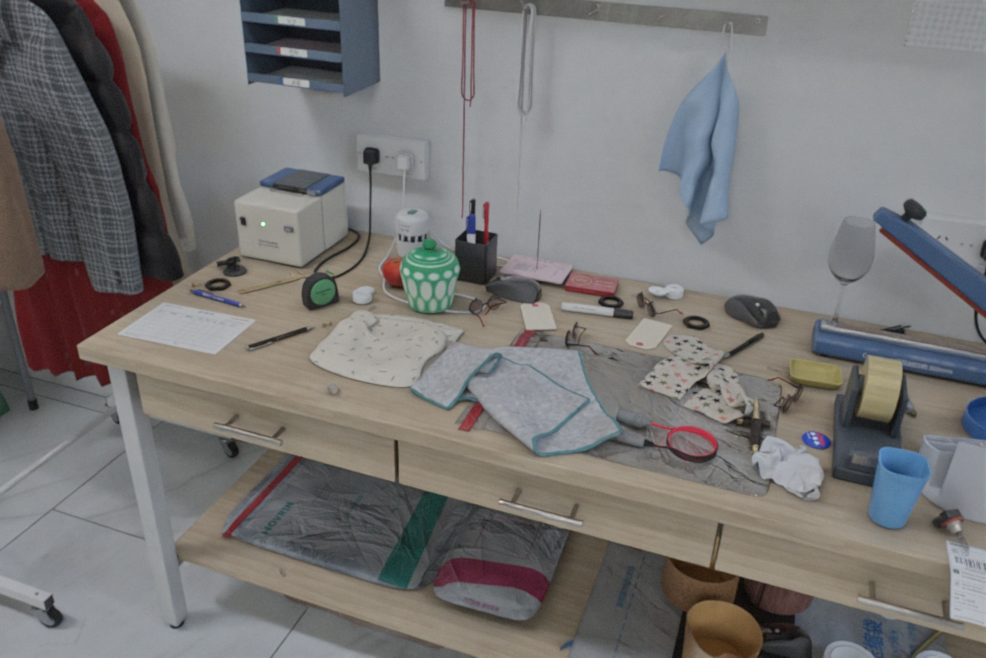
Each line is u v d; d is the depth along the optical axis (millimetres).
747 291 1821
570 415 1391
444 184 1960
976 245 1590
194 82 2074
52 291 2159
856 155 1625
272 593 2028
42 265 1665
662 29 1645
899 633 1728
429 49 1828
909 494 1148
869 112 1584
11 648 1864
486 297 1777
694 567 1864
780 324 1716
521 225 1938
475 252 1793
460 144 1901
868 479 1263
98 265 1829
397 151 1926
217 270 1847
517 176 1856
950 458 1218
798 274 1766
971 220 1587
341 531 1921
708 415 1415
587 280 1833
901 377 1306
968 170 1569
